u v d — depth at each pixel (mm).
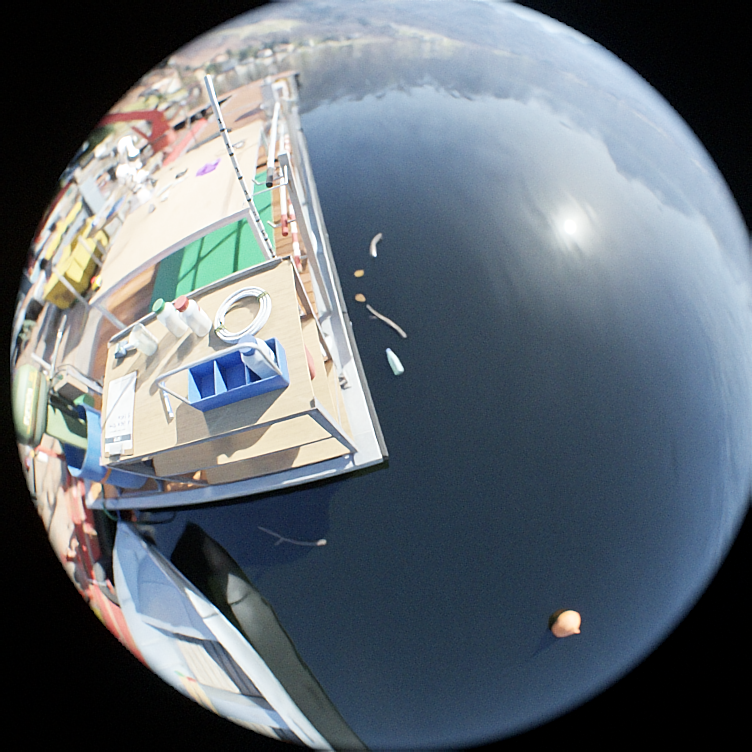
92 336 1918
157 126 3882
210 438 694
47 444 1362
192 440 679
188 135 4711
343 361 1759
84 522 1210
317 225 2261
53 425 658
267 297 829
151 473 927
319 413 754
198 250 1927
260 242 1375
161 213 1246
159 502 1364
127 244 1165
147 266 1103
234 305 852
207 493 1425
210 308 852
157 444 667
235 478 1417
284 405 723
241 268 1800
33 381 490
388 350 2347
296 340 796
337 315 1880
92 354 1825
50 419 640
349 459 1535
